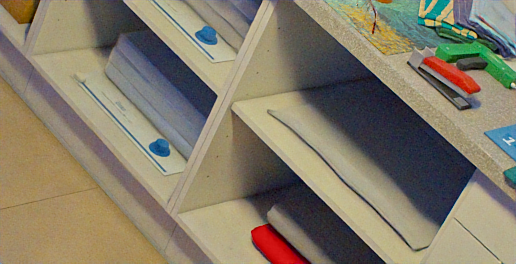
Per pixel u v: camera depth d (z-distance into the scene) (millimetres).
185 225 3470
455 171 3442
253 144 3506
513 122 2896
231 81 3290
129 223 3666
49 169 3719
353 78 3617
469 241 2861
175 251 3577
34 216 3543
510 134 2839
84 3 3802
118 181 3692
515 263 2791
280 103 3389
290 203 3477
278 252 3438
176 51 3422
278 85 3398
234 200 3626
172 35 3451
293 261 3418
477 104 2899
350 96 3546
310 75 3465
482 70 3033
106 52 3957
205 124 3371
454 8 3138
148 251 3605
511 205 2778
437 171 3412
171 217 3569
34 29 3771
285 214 3433
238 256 3447
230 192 3591
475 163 2774
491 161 2747
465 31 3076
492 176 2751
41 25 3748
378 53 2912
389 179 3299
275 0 3159
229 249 3455
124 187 3679
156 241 3622
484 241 2835
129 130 3689
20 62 3908
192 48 3438
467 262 2872
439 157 3467
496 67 3016
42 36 3778
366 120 3477
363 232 3094
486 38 3076
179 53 3416
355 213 3136
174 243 3575
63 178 3711
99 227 3607
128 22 3981
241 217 3579
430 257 2935
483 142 2781
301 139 3296
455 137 2798
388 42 2964
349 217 3116
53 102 3832
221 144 3406
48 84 3836
